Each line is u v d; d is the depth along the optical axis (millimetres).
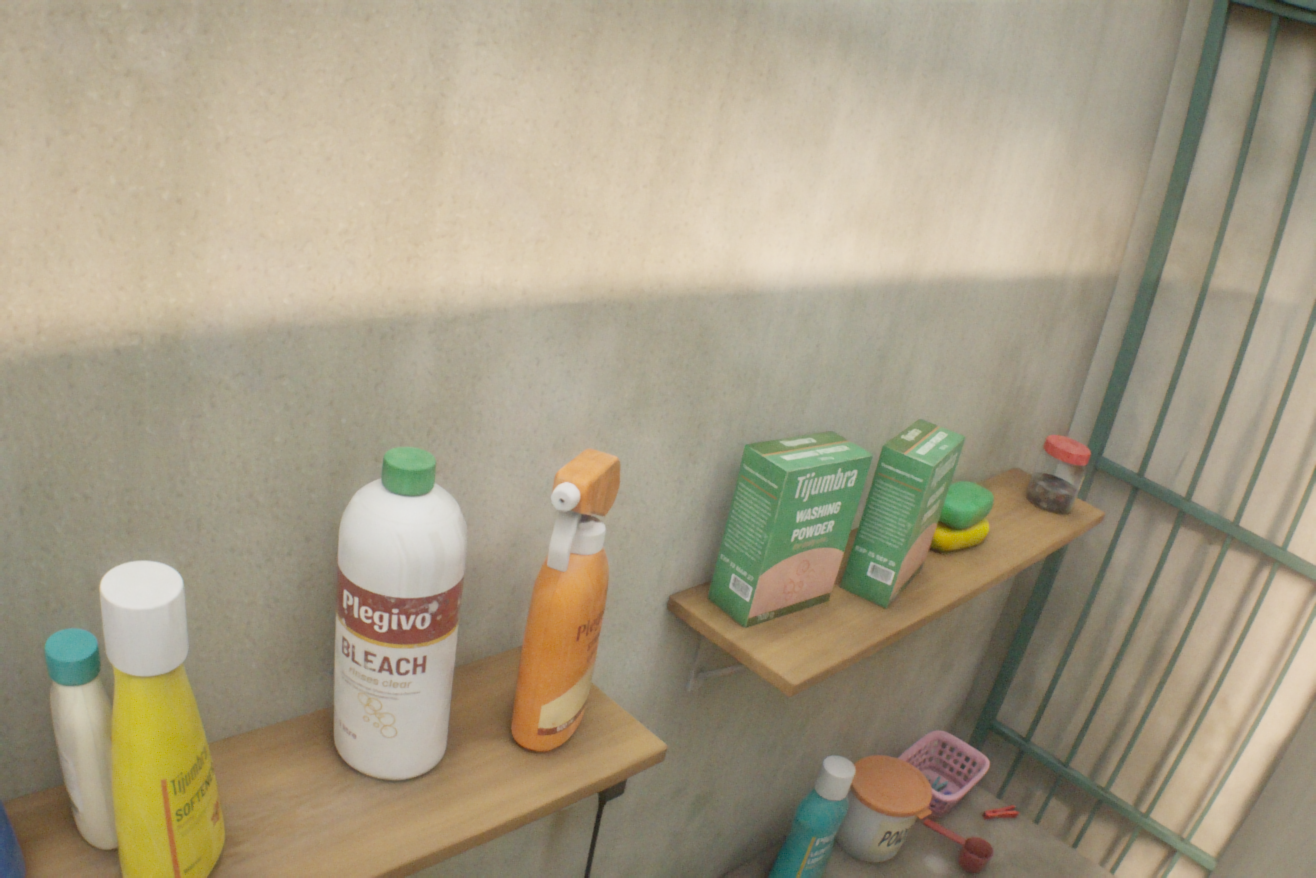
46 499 519
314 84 537
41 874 517
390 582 610
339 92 550
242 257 553
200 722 537
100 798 531
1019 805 1816
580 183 708
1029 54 1065
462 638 821
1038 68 1092
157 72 468
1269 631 1423
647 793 1150
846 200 934
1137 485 1533
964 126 1028
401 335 657
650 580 970
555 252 720
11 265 454
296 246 575
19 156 433
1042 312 1368
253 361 587
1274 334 1362
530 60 632
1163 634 1567
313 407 632
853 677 1423
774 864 1362
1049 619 1729
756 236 866
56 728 519
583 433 820
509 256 692
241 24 489
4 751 552
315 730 712
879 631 1004
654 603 991
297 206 564
